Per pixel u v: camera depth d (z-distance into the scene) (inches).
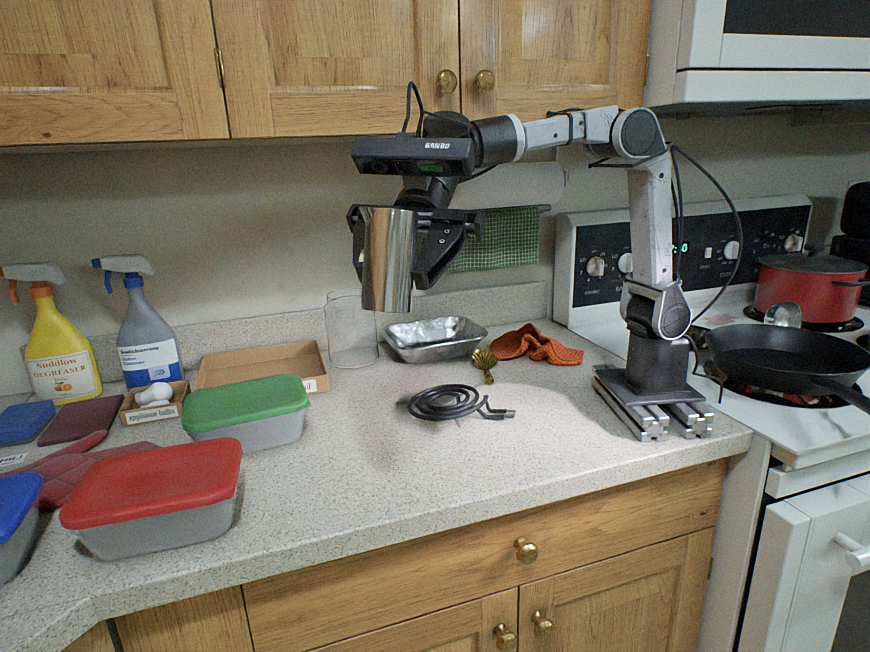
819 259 47.00
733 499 33.13
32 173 36.57
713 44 32.00
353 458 29.56
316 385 37.80
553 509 29.34
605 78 34.59
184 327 42.02
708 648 37.09
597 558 31.70
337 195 43.50
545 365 41.15
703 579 35.70
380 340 47.69
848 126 58.79
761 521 32.21
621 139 25.61
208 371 42.67
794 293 46.40
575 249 47.22
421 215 21.16
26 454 31.42
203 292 42.42
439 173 20.22
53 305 36.56
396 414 34.38
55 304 39.37
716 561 35.24
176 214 40.15
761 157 56.22
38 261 38.22
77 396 37.89
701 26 31.39
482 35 31.05
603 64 34.21
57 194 37.38
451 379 39.34
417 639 29.00
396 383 39.06
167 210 39.88
